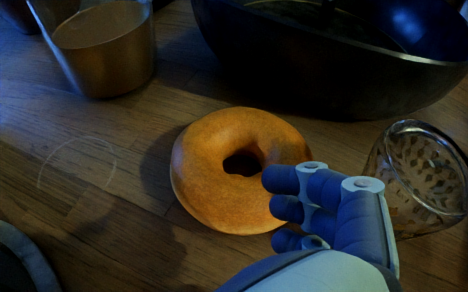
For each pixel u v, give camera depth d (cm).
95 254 18.0
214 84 25.6
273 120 18.2
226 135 18.3
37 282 16.0
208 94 24.9
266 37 17.2
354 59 15.2
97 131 23.3
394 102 17.8
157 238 18.4
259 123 18.1
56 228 19.0
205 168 16.4
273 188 9.6
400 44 29.0
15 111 25.9
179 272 17.2
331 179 7.6
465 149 21.2
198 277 17.0
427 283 15.7
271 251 17.6
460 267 15.9
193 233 18.4
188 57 28.1
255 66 20.4
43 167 21.8
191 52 28.6
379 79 15.9
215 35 21.1
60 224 19.1
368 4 30.9
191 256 17.7
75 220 19.2
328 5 27.1
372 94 17.4
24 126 24.6
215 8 18.5
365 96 17.7
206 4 19.2
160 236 18.4
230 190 15.6
